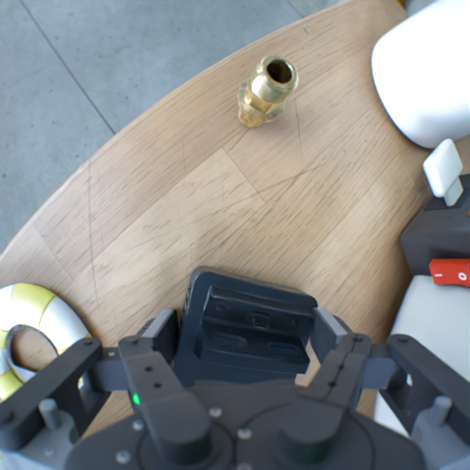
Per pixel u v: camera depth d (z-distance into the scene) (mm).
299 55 163
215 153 150
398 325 141
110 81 968
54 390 57
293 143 160
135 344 92
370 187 173
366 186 172
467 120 122
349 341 90
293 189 160
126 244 139
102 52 955
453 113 125
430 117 140
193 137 147
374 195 174
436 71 115
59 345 116
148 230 142
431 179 123
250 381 132
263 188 156
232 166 152
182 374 124
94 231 135
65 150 932
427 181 188
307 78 163
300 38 163
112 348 96
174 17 1023
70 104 931
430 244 123
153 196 143
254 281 138
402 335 84
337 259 167
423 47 116
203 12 1053
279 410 58
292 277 160
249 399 64
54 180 923
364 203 172
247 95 126
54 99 913
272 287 134
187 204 147
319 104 165
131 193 140
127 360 71
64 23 903
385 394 81
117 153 138
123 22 971
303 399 51
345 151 169
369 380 84
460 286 109
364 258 172
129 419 53
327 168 165
